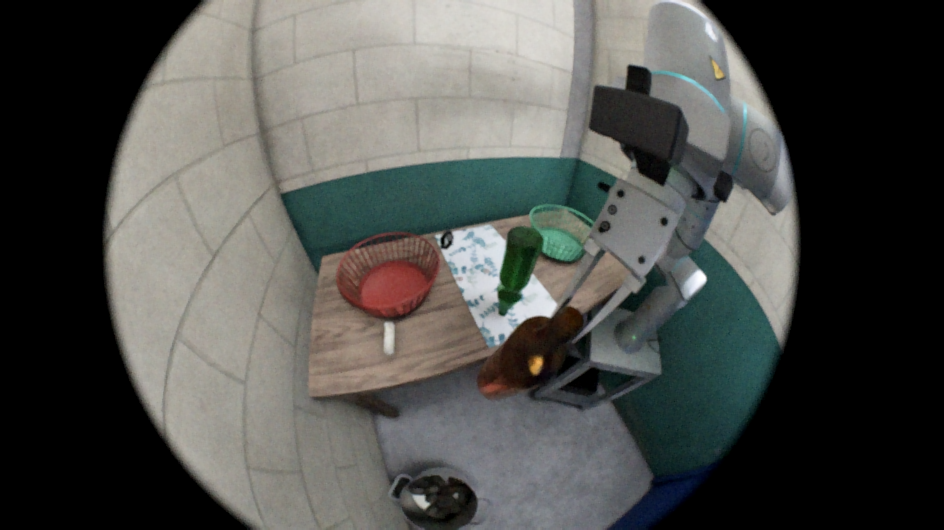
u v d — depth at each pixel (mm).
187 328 130
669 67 54
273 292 472
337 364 453
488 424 901
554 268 746
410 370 461
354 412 714
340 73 454
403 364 473
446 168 796
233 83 231
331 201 709
